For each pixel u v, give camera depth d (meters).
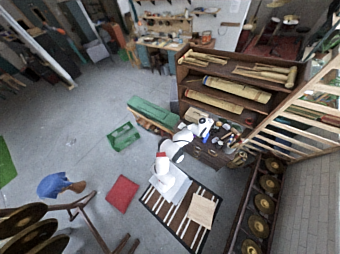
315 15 3.383
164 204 1.761
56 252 1.043
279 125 1.150
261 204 1.182
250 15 4.139
